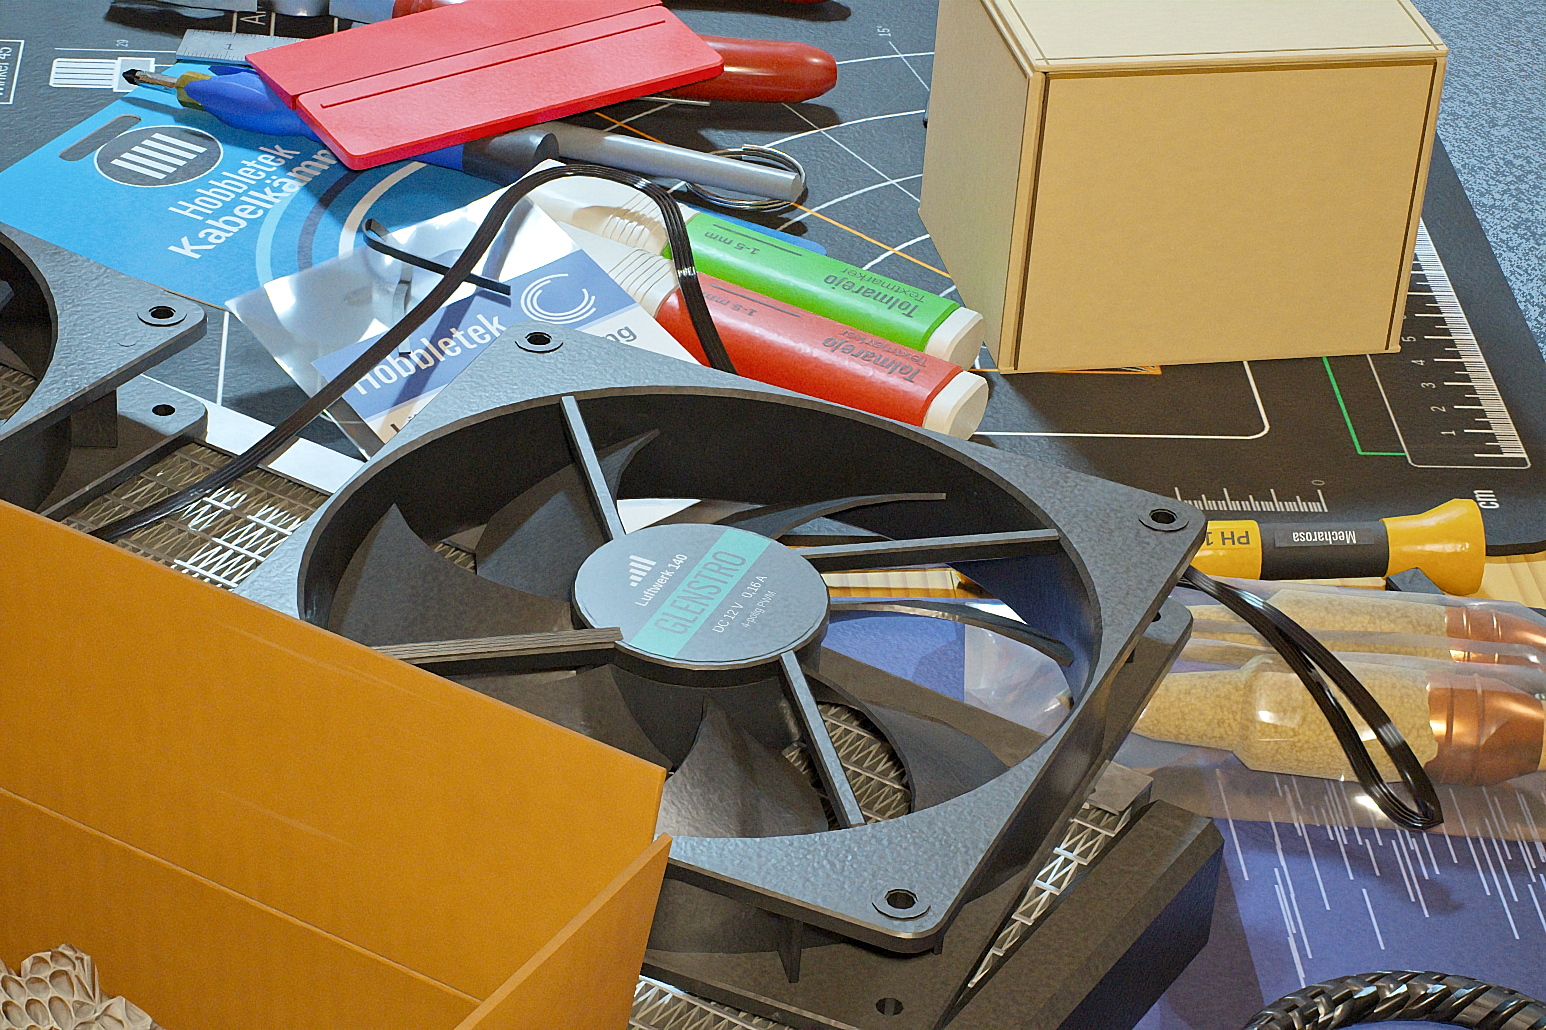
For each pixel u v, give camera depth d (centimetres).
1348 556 78.4
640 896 50.9
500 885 53.9
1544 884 70.9
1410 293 89.4
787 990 61.7
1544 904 70.4
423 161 90.8
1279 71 82.5
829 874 60.9
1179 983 67.9
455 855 54.2
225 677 55.5
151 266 86.6
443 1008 55.1
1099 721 66.9
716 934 62.2
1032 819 64.2
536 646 65.5
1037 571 70.5
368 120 89.7
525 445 72.5
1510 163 156.7
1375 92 83.3
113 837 57.4
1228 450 83.0
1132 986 65.3
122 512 73.9
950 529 72.4
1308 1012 64.6
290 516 74.0
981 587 78.5
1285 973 68.3
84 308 73.8
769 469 73.7
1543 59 165.2
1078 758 66.2
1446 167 94.9
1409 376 86.2
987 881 64.0
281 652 55.0
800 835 61.7
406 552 69.1
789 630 66.4
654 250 85.4
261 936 56.5
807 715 64.4
